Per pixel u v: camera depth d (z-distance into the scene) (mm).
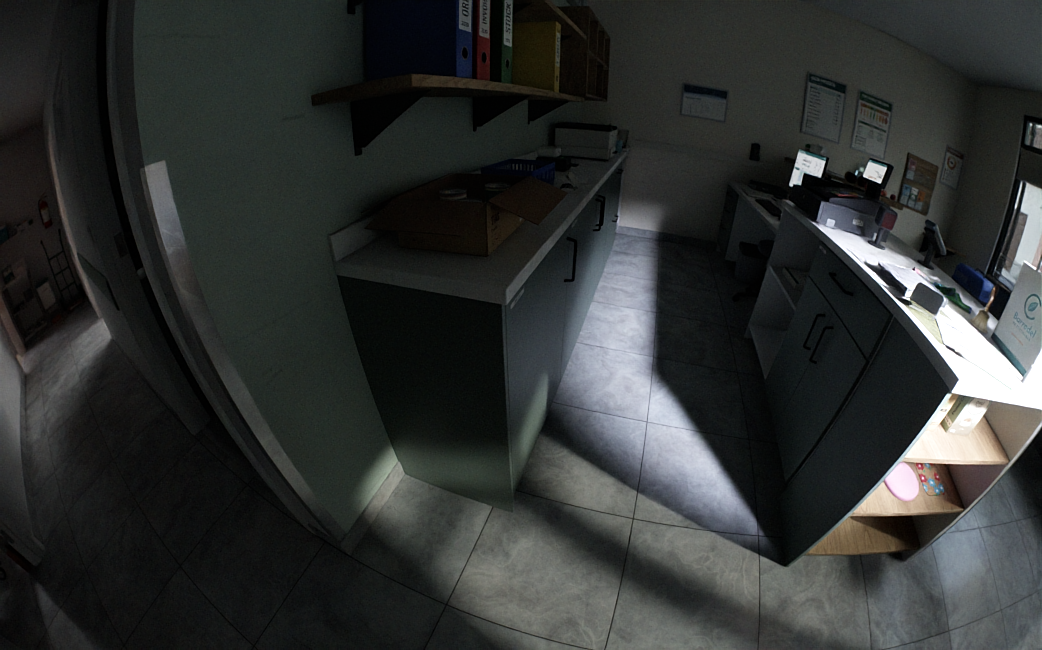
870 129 2269
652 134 3108
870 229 1199
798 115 2524
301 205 686
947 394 455
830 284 1097
